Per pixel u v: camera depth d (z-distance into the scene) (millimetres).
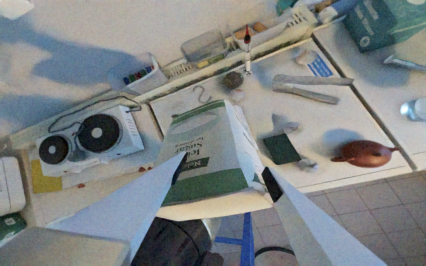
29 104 537
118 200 57
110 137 508
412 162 372
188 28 411
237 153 107
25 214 673
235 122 150
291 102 452
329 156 414
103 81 526
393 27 325
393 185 1028
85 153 550
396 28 330
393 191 1025
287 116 451
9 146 748
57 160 559
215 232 229
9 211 618
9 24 292
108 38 376
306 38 464
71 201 798
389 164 380
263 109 470
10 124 627
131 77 504
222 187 95
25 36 320
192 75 494
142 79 430
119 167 581
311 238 59
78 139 543
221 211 111
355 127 406
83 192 868
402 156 390
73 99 579
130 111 550
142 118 577
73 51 384
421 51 386
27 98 505
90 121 537
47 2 275
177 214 116
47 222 690
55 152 566
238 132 134
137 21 355
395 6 317
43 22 304
